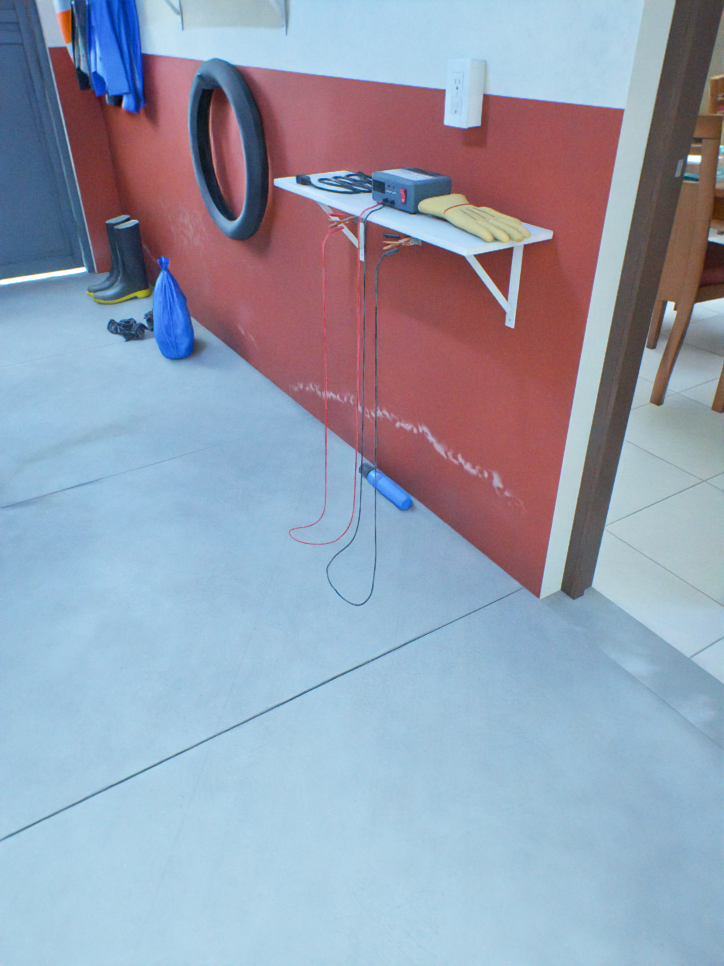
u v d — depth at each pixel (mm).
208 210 2713
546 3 1289
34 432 2575
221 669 1634
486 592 1841
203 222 3032
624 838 1296
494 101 1457
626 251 1374
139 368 3039
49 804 1360
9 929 1179
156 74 2983
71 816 1339
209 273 3155
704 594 1831
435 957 1136
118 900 1213
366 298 2096
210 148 2698
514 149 1449
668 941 1156
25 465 2385
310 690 1584
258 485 2272
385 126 1783
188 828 1317
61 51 3590
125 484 2283
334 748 1455
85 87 3340
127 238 3614
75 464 2388
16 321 3512
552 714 1521
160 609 1801
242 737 1479
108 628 1746
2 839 1317
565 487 1644
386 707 1538
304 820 1326
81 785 1393
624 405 1556
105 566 1943
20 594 1853
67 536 2058
